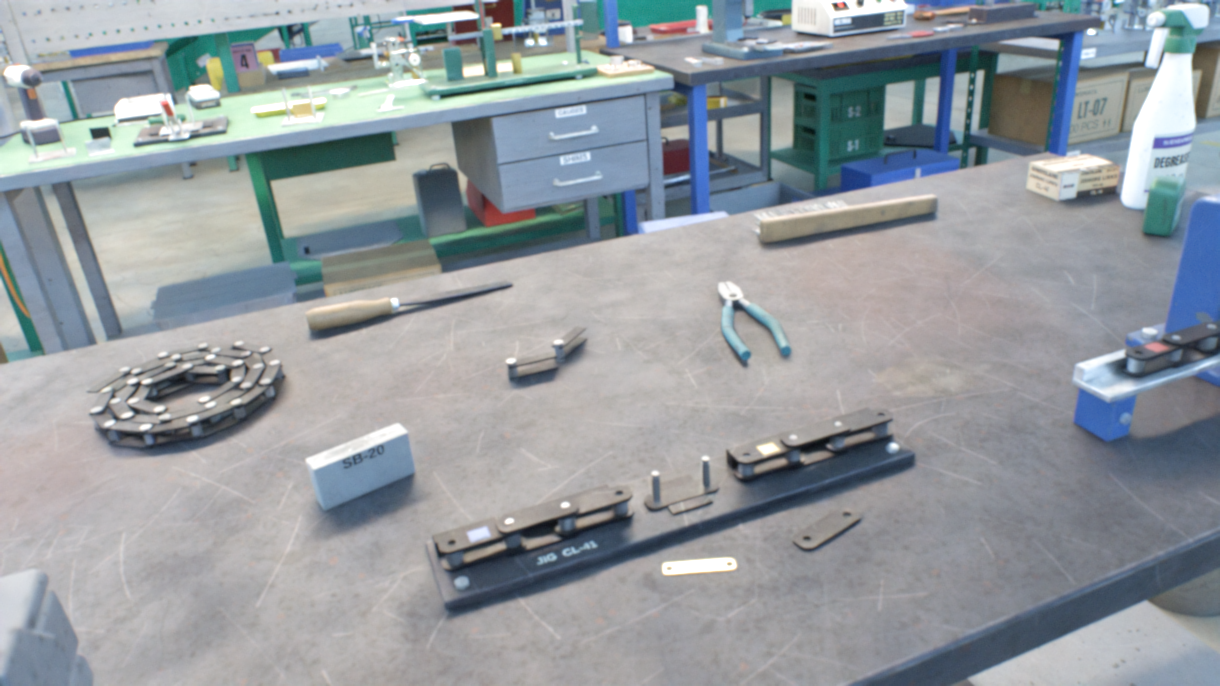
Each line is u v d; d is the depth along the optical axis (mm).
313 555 633
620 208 3533
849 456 682
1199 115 3784
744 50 2590
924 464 678
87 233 2675
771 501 641
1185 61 1092
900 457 676
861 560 584
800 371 829
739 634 532
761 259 1103
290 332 1006
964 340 861
